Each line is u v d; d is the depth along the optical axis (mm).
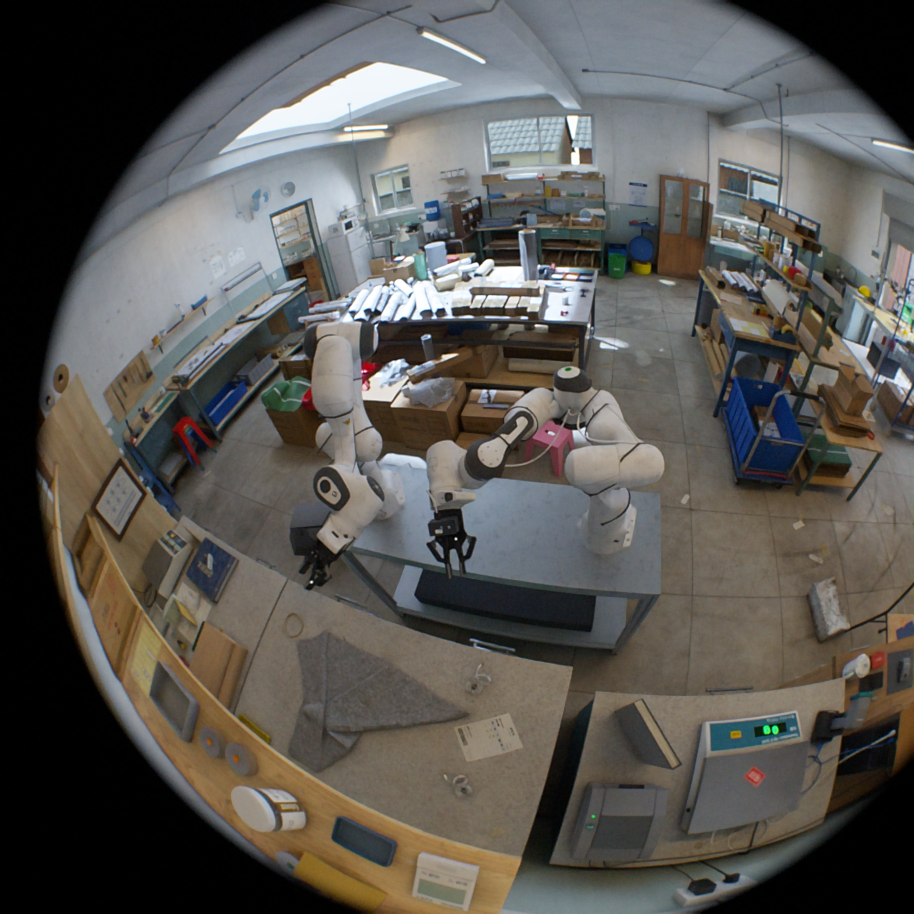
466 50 1370
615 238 5257
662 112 3374
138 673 281
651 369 3282
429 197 5243
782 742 516
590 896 261
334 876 128
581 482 892
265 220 3442
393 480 1321
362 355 898
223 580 963
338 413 813
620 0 562
